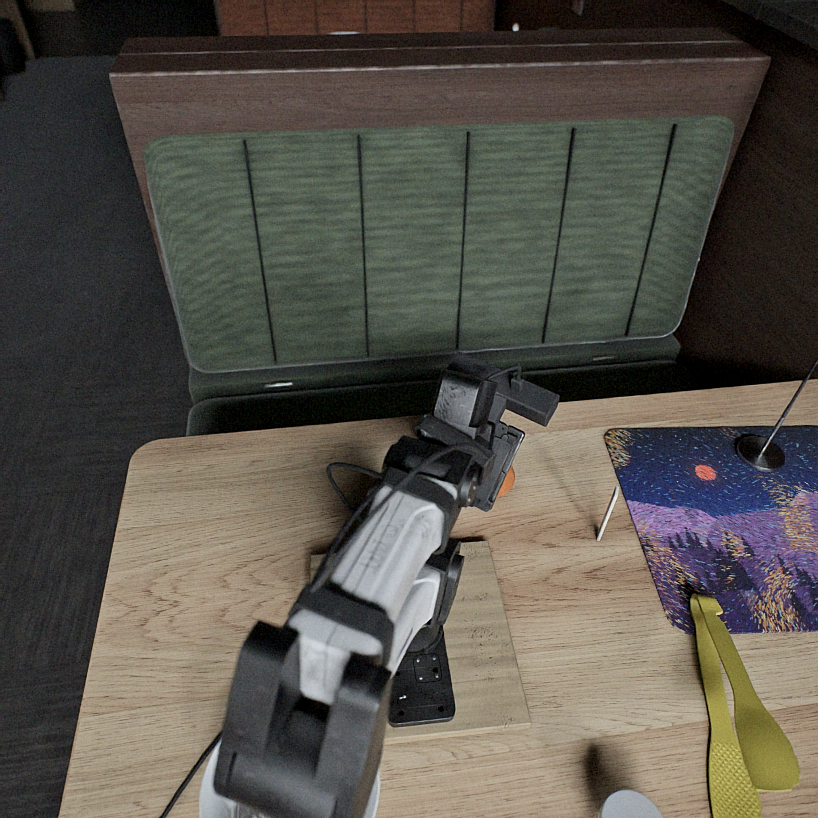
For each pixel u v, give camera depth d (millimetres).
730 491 887
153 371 2149
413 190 1226
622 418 989
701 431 967
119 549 804
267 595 764
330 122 1143
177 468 899
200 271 1261
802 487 895
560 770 637
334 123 1145
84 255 2643
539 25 2335
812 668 716
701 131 1249
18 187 3050
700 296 1505
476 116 1174
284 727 407
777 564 805
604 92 1178
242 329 1345
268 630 394
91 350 2218
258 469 901
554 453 934
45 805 1250
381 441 943
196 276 1267
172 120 1101
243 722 388
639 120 1223
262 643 387
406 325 1399
